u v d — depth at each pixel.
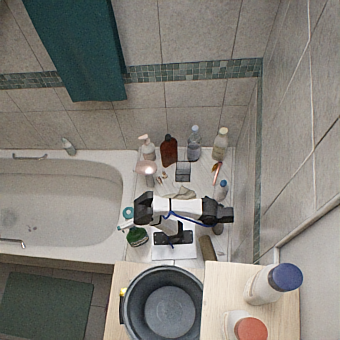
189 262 1.267
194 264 1.260
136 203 0.980
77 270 1.906
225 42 0.880
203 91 1.079
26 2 0.773
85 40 0.853
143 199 0.935
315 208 0.430
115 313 1.033
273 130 0.708
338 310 0.357
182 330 0.967
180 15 0.820
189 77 1.025
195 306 0.962
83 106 1.250
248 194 0.960
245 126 1.144
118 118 1.297
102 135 1.441
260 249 0.736
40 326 1.915
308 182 0.463
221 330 0.471
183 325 0.971
